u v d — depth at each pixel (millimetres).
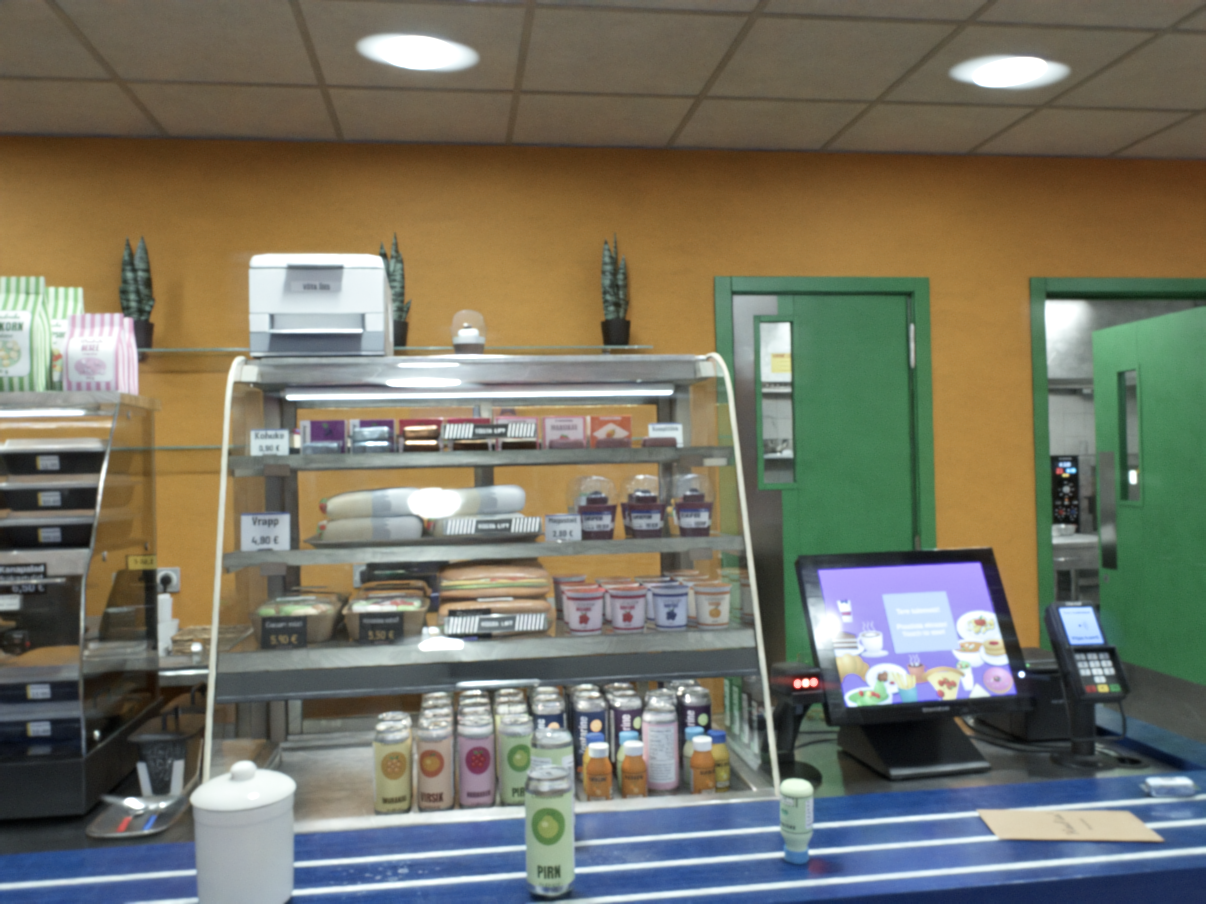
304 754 1914
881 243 3898
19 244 3469
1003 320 3962
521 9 2615
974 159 3955
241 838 1138
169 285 3535
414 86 3123
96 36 2717
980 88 3250
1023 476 3964
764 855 1299
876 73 3103
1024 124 3612
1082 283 3998
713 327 3801
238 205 3571
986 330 3952
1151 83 3240
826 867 1261
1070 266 4005
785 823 1271
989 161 3964
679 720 1785
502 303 3694
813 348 3866
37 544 1706
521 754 1588
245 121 3398
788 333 7288
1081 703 1689
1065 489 7939
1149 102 3415
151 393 3521
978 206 3955
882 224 3899
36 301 1778
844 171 3881
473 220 3684
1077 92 3305
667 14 2664
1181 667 4597
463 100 3251
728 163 3819
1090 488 7967
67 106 3224
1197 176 4087
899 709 1675
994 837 1342
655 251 3775
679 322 3783
